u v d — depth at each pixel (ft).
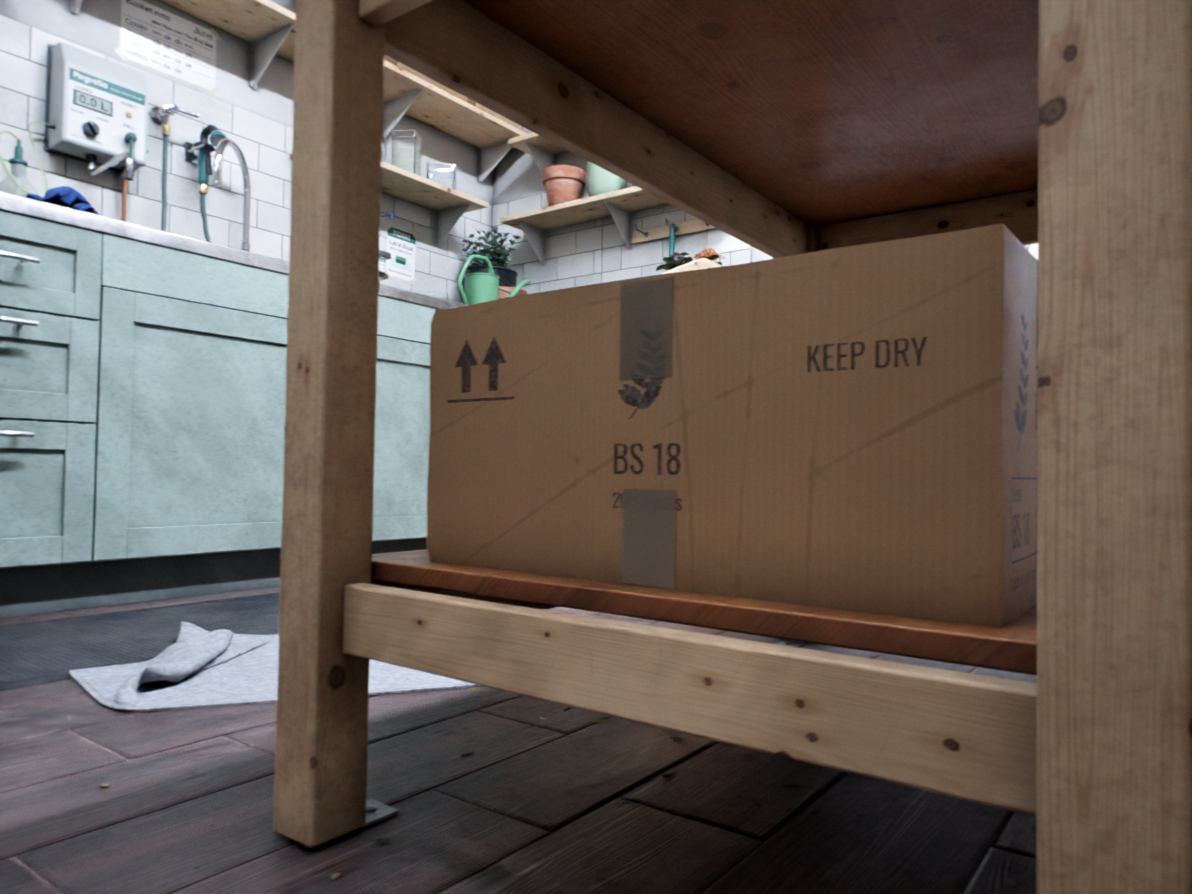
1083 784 1.217
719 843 2.451
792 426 1.836
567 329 2.230
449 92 10.709
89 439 6.071
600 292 2.166
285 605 2.441
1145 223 1.193
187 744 3.257
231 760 3.069
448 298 11.791
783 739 1.588
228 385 6.967
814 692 1.554
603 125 3.547
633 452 2.089
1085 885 1.211
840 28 3.026
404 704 3.836
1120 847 1.187
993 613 1.585
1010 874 2.289
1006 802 1.354
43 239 5.833
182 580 6.806
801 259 1.835
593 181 10.641
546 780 2.926
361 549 2.473
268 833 2.465
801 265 1.834
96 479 6.112
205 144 8.623
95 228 6.092
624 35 3.100
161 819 2.549
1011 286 1.645
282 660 2.441
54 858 2.287
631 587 2.039
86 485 6.054
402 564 2.447
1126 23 1.215
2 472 5.652
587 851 2.385
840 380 1.774
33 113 7.602
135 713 3.628
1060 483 1.247
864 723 1.496
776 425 1.859
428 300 8.717
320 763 2.356
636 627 1.826
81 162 7.928
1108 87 1.226
